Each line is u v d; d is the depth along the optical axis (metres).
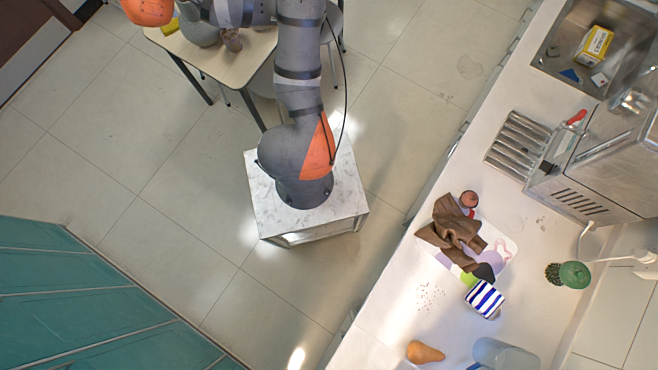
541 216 1.201
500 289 1.143
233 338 1.922
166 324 1.719
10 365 0.918
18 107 2.329
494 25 2.400
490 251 1.173
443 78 2.304
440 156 2.164
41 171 2.206
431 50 2.361
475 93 2.270
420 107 2.254
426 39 2.385
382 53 2.365
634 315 0.916
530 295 1.136
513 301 1.132
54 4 2.249
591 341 0.999
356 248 2.032
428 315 1.128
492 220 1.202
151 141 2.240
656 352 0.804
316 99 0.982
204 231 2.081
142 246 2.067
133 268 2.035
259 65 1.522
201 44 1.483
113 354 1.231
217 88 2.328
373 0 2.479
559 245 1.174
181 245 2.062
